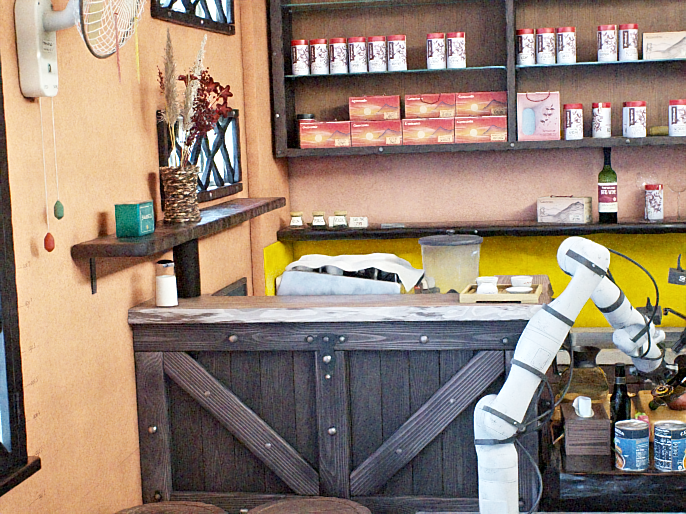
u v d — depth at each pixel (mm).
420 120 4968
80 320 3177
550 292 3716
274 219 5113
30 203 2890
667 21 5032
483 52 5173
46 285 2972
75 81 3171
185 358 3541
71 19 2834
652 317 3011
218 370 3557
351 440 3518
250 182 4887
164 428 3575
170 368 3553
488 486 2893
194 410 3585
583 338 5149
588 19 5084
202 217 3817
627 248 5181
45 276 2967
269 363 3530
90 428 3231
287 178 5368
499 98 5016
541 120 4890
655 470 3236
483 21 5158
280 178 5235
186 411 3590
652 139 4807
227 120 4599
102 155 3348
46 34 2861
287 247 5318
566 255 2887
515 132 4896
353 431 3511
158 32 3833
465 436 3456
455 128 4947
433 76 5220
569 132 4881
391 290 3637
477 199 5270
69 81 3132
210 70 4396
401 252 5348
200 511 3279
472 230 5007
